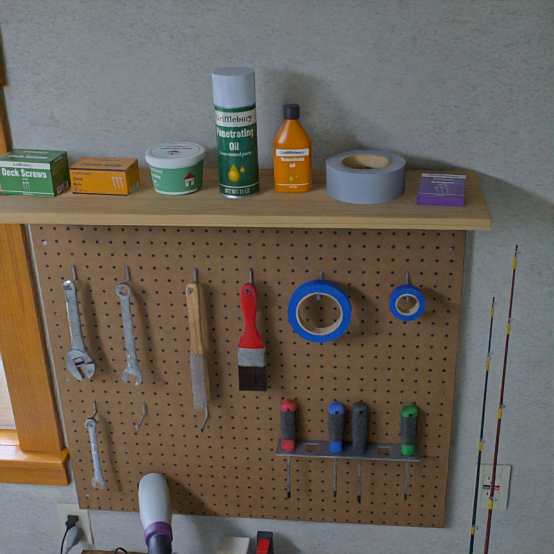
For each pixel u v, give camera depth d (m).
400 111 1.357
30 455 1.724
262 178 1.378
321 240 1.447
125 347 1.540
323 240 1.447
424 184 1.286
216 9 1.316
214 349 1.570
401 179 1.270
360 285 1.478
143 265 1.507
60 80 1.394
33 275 1.568
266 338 1.548
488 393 1.577
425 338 1.512
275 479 1.694
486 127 1.353
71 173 1.319
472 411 1.599
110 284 1.532
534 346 1.522
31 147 1.453
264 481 1.699
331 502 1.705
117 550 1.771
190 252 1.485
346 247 1.448
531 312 1.492
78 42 1.362
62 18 1.348
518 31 1.282
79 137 1.436
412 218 1.203
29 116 1.428
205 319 1.543
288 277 1.486
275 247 1.463
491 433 1.617
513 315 1.499
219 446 1.672
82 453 1.718
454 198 1.231
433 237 1.423
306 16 1.306
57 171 1.325
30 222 1.271
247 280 1.498
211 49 1.344
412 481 1.659
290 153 1.277
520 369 1.547
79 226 1.485
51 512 1.833
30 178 1.319
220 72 1.233
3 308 1.587
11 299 1.576
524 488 1.667
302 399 1.600
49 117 1.425
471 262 1.462
